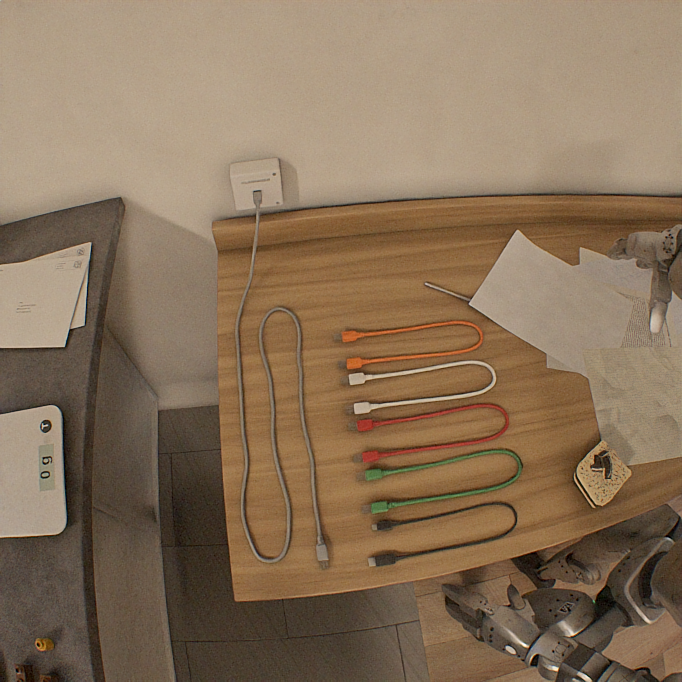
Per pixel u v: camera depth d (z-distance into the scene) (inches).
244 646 43.88
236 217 33.86
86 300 25.27
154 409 54.47
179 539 50.53
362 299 31.97
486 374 29.01
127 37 20.50
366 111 27.69
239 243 33.85
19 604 15.98
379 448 26.58
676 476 24.68
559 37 23.37
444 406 27.91
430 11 21.97
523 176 33.77
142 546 42.11
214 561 49.31
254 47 22.83
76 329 24.22
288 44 23.01
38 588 16.60
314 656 43.49
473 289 32.46
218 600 46.78
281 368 29.26
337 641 44.51
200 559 49.35
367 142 29.81
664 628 41.50
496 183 34.19
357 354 29.79
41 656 14.71
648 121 29.14
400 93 26.76
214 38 21.87
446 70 25.52
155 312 41.84
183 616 45.42
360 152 30.47
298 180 31.83
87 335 24.02
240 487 25.29
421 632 44.91
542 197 34.39
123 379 46.26
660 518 25.29
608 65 25.00
